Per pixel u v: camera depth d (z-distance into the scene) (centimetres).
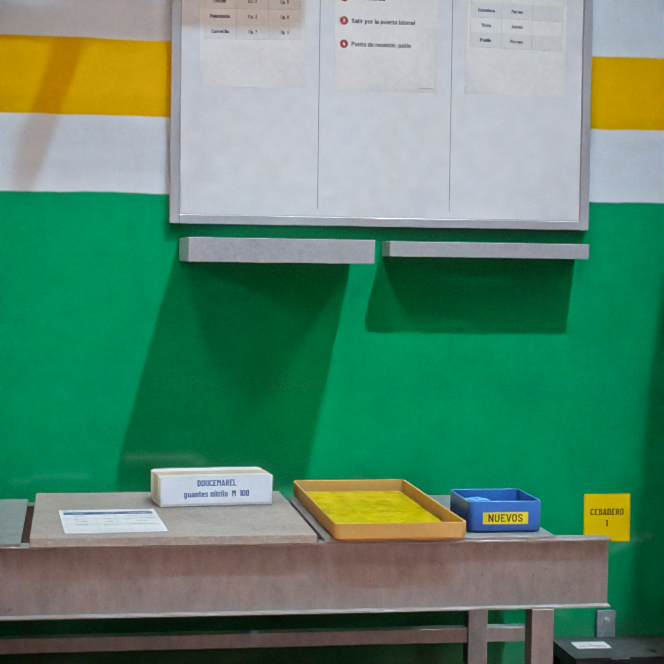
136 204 318.4
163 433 321.4
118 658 322.0
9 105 313.6
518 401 332.9
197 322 321.4
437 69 325.3
